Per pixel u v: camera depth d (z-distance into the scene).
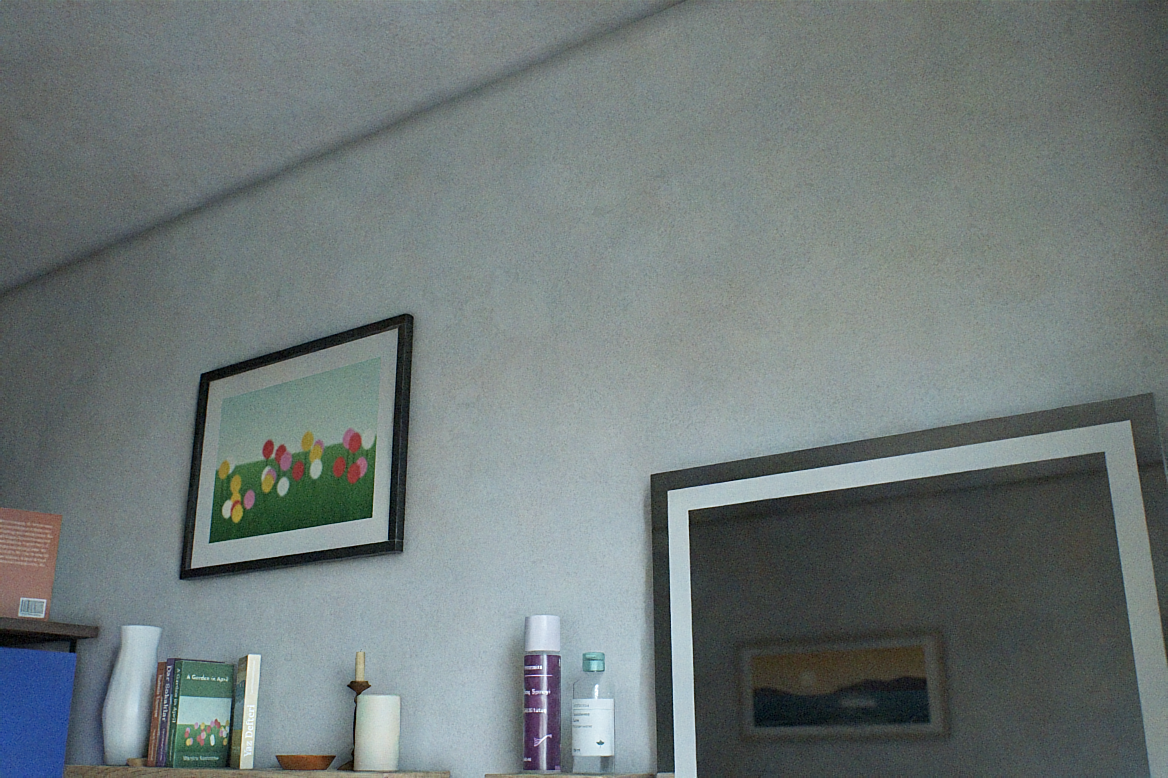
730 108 1.756
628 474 1.692
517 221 1.962
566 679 1.663
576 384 1.794
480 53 2.006
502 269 1.954
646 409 1.704
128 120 2.208
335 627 1.968
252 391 2.253
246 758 1.864
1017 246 1.433
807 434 1.538
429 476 1.929
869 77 1.624
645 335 1.740
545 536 1.753
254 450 2.202
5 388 2.889
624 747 1.578
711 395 1.643
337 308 2.186
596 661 1.546
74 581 2.478
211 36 1.949
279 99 2.143
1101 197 1.386
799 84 1.692
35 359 2.834
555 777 1.476
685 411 1.662
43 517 2.402
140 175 2.422
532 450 1.812
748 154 1.714
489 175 2.033
